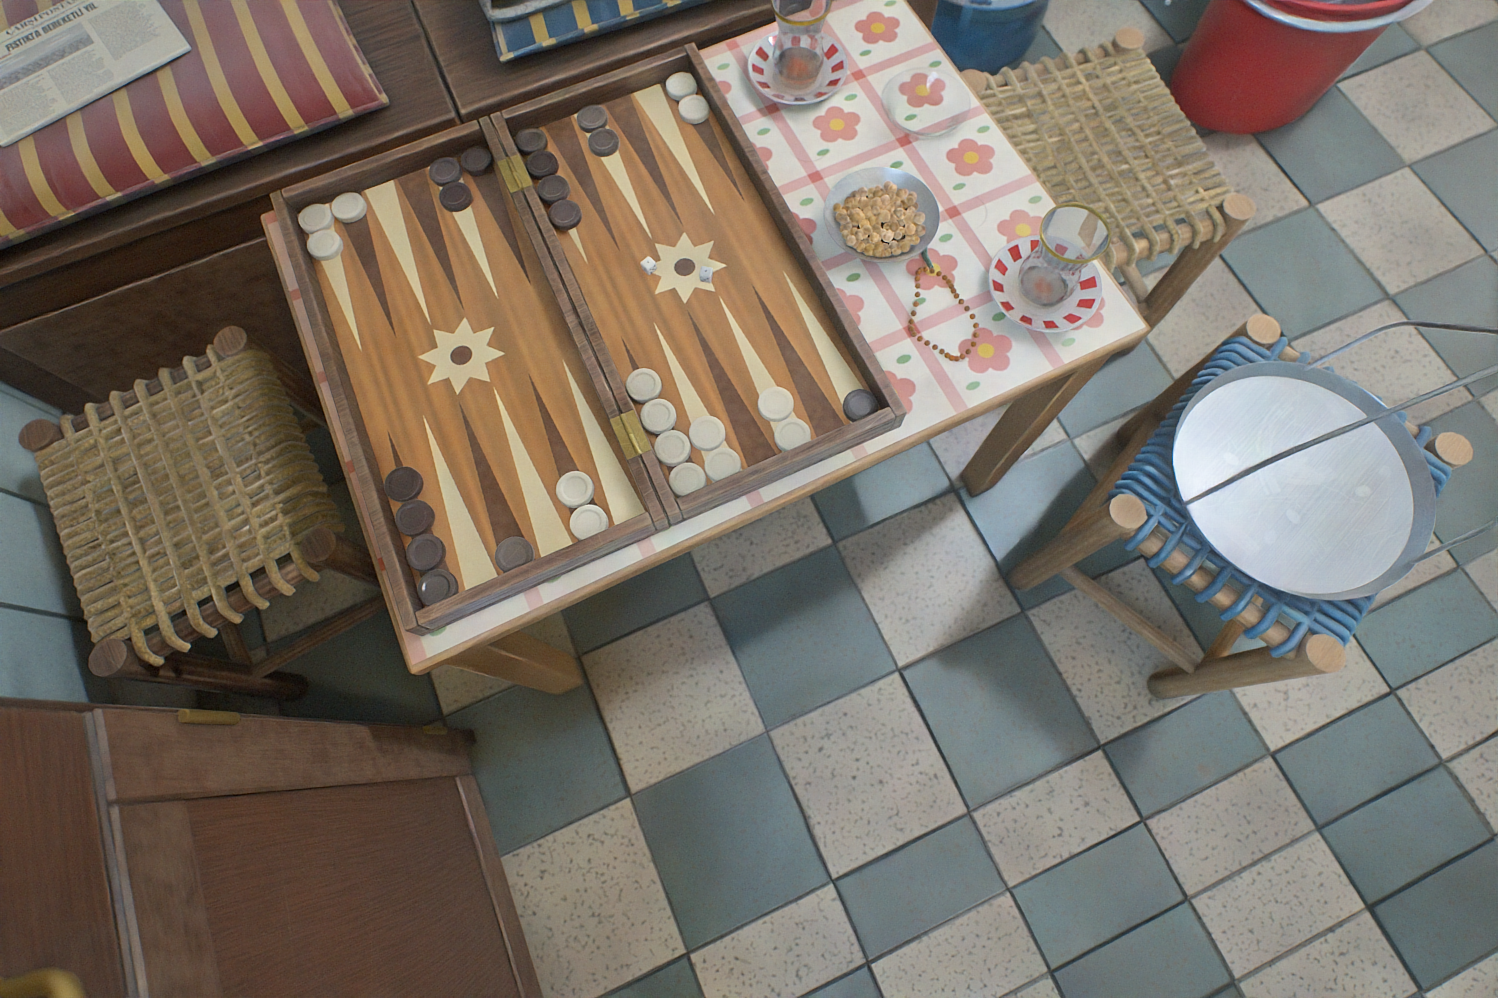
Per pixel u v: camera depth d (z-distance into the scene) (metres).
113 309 0.893
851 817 0.978
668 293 0.699
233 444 0.823
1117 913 0.938
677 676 1.038
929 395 0.671
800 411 0.659
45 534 0.898
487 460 0.649
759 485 0.636
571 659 1.015
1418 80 1.349
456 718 1.025
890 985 0.917
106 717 0.418
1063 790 0.984
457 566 0.620
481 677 1.042
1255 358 0.829
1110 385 1.168
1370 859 0.953
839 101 0.778
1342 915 0.933
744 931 0.938
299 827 0.550
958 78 0.786
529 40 0.833
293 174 0.828
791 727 1.014
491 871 0.833
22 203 0.759
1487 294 1.209
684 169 0.744
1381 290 1.214
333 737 0.635
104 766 0.406
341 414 0.639
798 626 1.058
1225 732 1.004
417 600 0.602
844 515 1.108
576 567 0.620
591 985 0.922
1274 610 0.742
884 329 0.693
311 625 1.074
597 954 0.933
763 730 1.014
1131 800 0.984
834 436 0.625
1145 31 1.396
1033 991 0.913
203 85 0.788
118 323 0.913
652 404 0.655
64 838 0.366
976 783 0.989
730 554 1.092
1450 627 1.043
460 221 0.729
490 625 0.612
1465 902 0.936
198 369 0.855
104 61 0.792
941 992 0.914
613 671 1.042
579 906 0.950
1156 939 0.928
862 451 0.655
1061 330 0.670
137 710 0.445
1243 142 1.312
